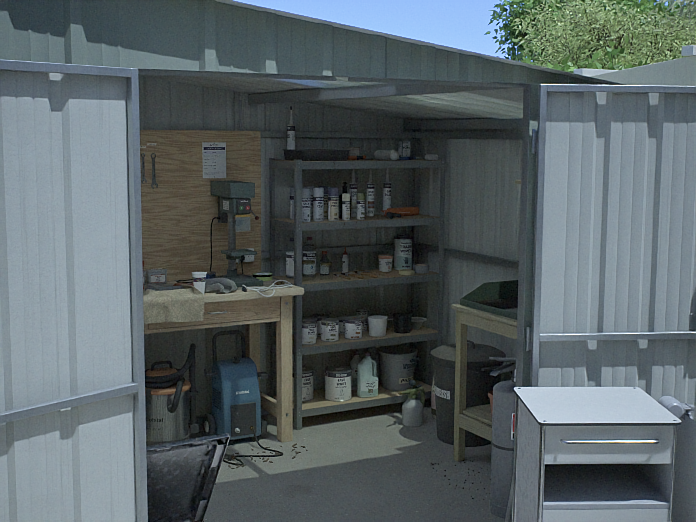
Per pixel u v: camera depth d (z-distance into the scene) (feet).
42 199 8.610
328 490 15.876
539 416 10.159
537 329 11.873
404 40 10.757
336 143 20.404
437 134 20.431
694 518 10.332
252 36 9.924
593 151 11.769
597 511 10.133
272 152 19.733
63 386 8.989
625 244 11.951
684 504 10.616
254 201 19.447
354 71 10.538
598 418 10.100
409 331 20.426
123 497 9.560
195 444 12.298
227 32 9.789
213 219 18.863
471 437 18.095
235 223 18.327
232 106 19.185
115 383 9.372
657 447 10.069
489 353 18.084
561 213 11.816
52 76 8.632
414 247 21.456
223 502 15.332
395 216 20.321
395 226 19.694
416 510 15.052
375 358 21.502
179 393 17.206
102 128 9.017
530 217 11.947
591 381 12.172
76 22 9.017
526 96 11.804
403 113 19.834
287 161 18.808
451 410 18.108
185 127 18.765
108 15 9.197
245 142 19.214
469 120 19.071
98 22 9.160
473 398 17.953
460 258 20.187
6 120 8.287
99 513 9.360
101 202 9.077
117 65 9.289
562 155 11.729
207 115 19.003
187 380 18.049
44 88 8.532
